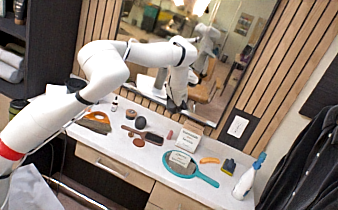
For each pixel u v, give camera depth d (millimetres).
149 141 1219
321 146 992
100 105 1386
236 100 1218
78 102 521
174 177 1059
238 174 1238
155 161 1112
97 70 493
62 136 1184
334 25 980
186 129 1218
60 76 1381
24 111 543
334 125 908
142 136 1232
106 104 1418
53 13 1128
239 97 1212
